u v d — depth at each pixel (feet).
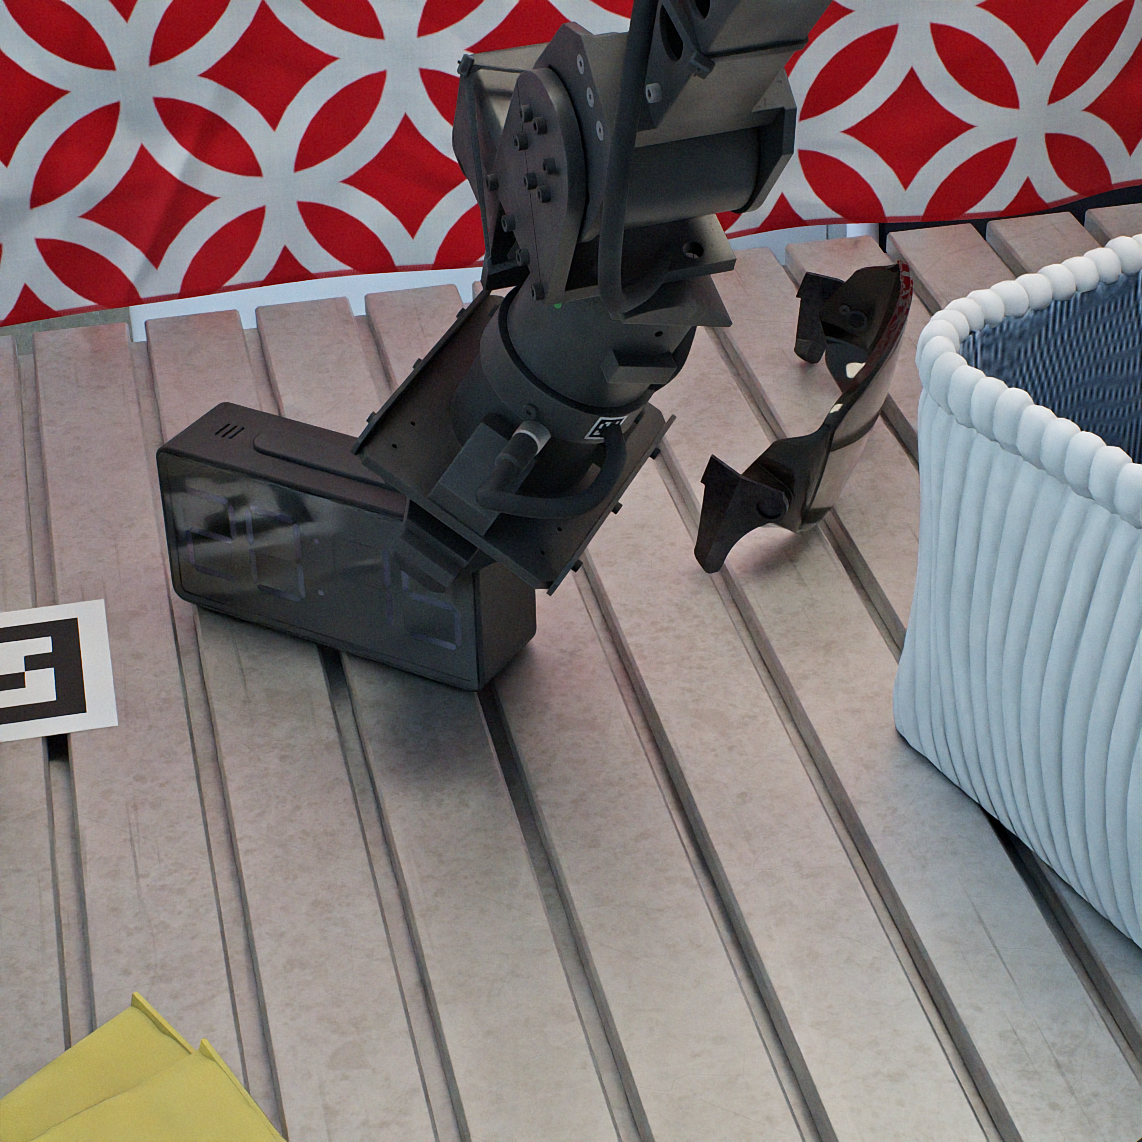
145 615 3.390
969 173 4.324
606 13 4.047
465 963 2.796
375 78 4.054
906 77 4.224
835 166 4.305
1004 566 2.736
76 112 3.953
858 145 4.287
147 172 4.039
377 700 3.216
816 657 3.276
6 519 3.603
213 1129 2.517
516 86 2.639
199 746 3.207
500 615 3.191
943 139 4.287
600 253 2.496
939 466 2.800
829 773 3.084
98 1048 2.670
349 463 3.218
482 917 2.860
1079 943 2.827
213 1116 2.532
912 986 2.755
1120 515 2.572
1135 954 2.786
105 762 3.118
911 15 4.166
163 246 4.116
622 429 2.943
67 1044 2.706
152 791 3.067
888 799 3.025
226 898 2.957
